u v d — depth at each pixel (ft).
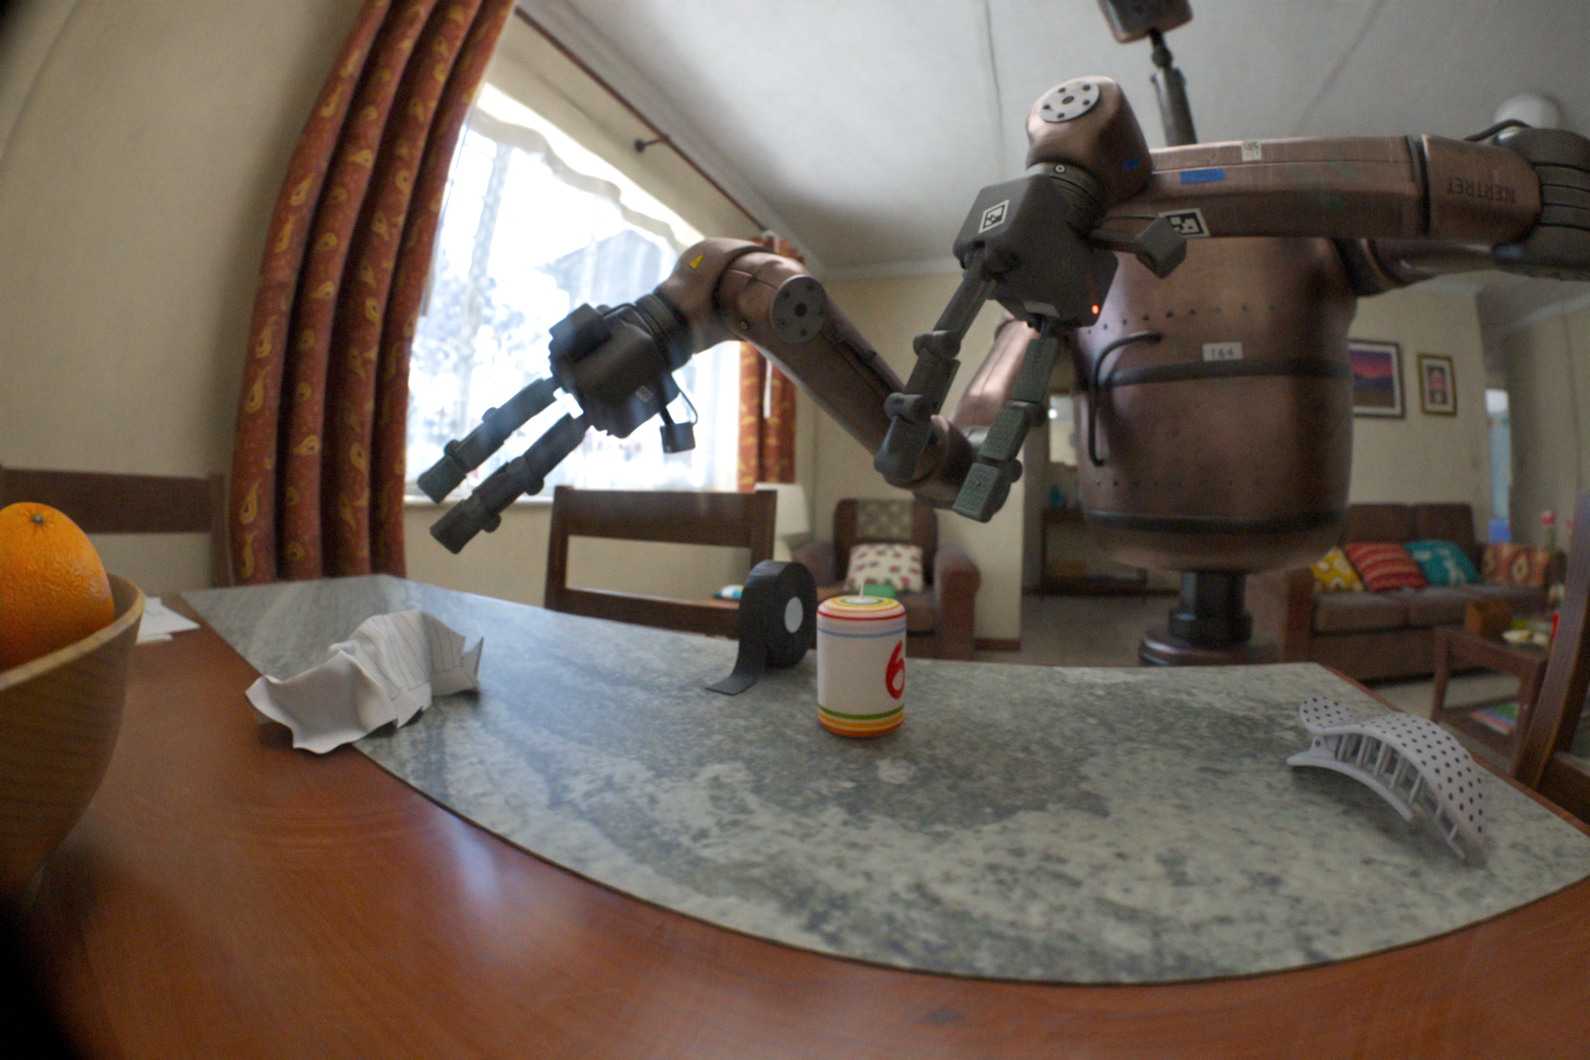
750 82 5.543
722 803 0.742
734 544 2.626
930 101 5.999
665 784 0.778
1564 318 7.680
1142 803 0.736
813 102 6.005
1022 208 1.013
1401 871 0.434
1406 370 8.900
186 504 1.308
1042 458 16.823
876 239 10.078
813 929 0.488
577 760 0.808
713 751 0.916
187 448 1.617
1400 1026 0.230
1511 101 3.363
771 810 0.736
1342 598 7.065
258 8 1.298
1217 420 1.924
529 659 1.295
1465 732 4.102
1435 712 4.708
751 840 0.653
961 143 6.896
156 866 0.183
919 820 0.726
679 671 1.349
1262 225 1.121
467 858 0.494
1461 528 7.895
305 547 2.056
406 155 2.437
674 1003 0.361
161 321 1.360
